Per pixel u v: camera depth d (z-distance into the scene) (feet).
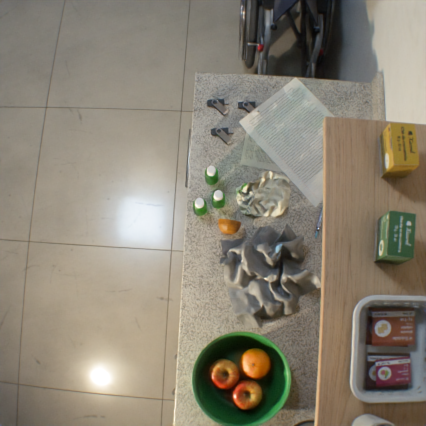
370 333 3.009
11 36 8.540
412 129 3.026
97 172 8.019
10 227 7.866
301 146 4.961
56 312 7.599
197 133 5.003
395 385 2.942
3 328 7.554
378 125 3.303
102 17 8.571
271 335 4.617
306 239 4.786
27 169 8.048
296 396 4.503
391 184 3.223
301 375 4.540
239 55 7.422
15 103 8.279
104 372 7.416
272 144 4.968
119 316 7.579
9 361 7.453
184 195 7.928
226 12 8.550
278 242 4.571
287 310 4.570
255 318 4.520
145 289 7.654
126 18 8.557
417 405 2.944
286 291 4.523
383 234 2.988
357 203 3.202
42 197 7.953
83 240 7.811
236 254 4.614
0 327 7.557
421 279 3.100
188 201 4.872
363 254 3.138
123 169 8.022
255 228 4.813
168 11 8.570
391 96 4.612
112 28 8.522
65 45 8.475
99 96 8.273
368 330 3.014
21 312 7.602
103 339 7.514
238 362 4.567
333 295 3.092
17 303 7.630
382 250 2.968
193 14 8.551
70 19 8.578
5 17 8.624
